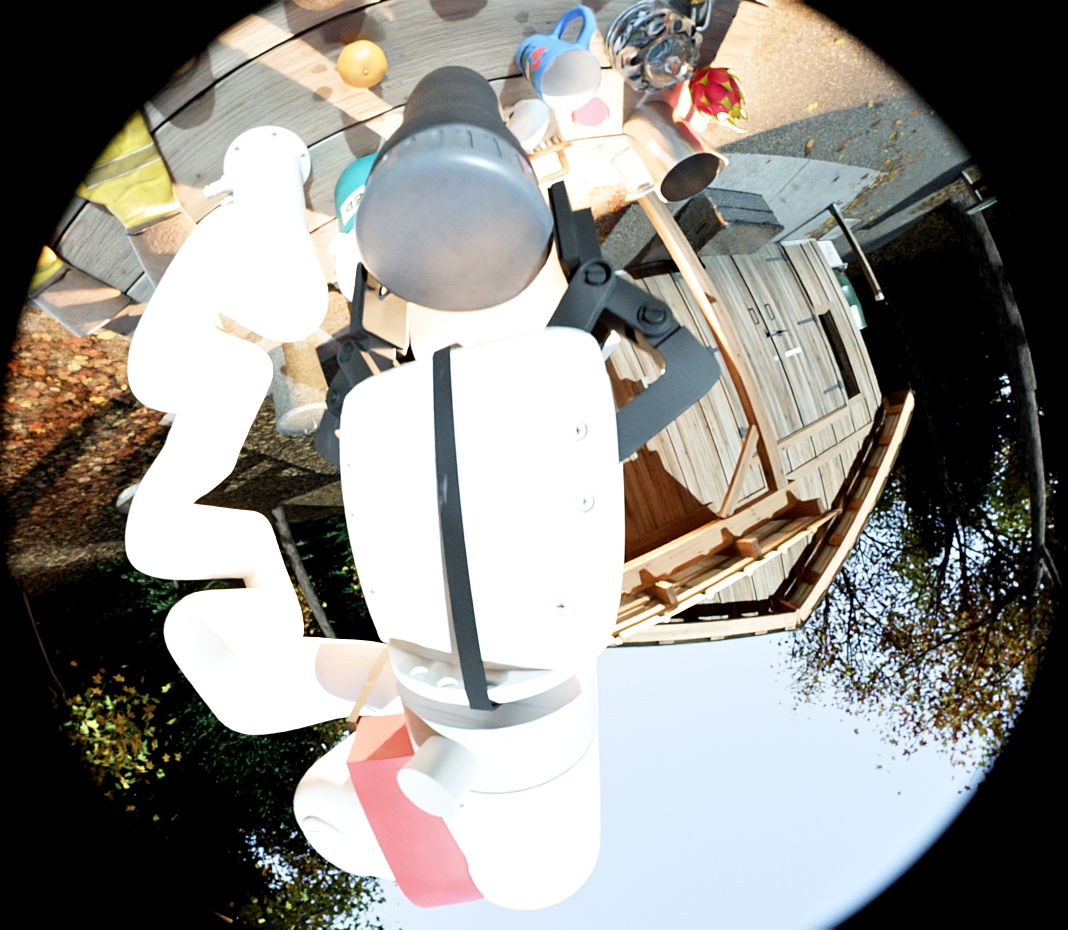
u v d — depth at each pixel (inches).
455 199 2.87
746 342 102.10
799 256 102.53
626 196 60.30
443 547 3.41
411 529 3.56
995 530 134.84
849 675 215.86
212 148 7.18
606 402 3.21
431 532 3.46
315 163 11.64
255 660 6.26
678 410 3.39
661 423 3.45
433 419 3.54
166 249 9.64
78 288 6.69
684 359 3.36
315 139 10.21
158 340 5.84
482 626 3.27
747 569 51.45
